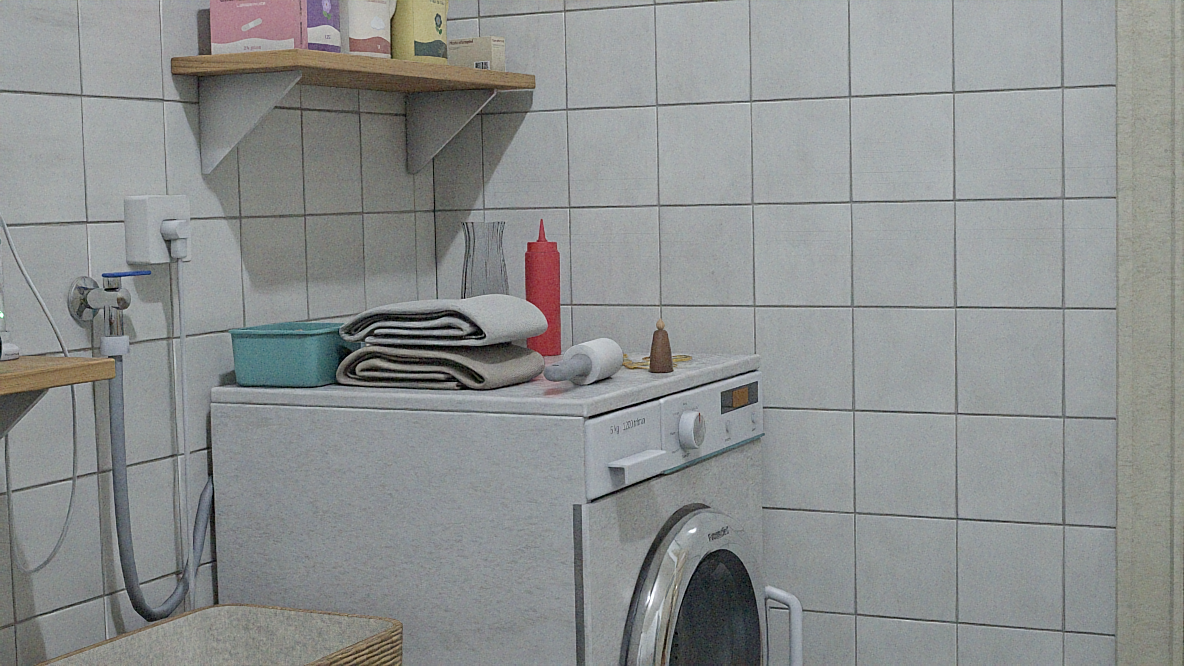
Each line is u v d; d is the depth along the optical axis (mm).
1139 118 2367
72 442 2104
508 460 2123
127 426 2194
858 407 2586
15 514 2020
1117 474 2413
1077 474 2457
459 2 2817
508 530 2131
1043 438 2473
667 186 2688
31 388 1746
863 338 2575
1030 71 2441
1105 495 2443
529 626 2129
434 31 2602
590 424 2080
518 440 2115
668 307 2704
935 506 2548
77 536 2114
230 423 2297
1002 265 2479
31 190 2036
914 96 2514
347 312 2640
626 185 2717
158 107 2240
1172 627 2403
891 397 2563
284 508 2270
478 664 2164
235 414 2292
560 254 2775
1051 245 2448
